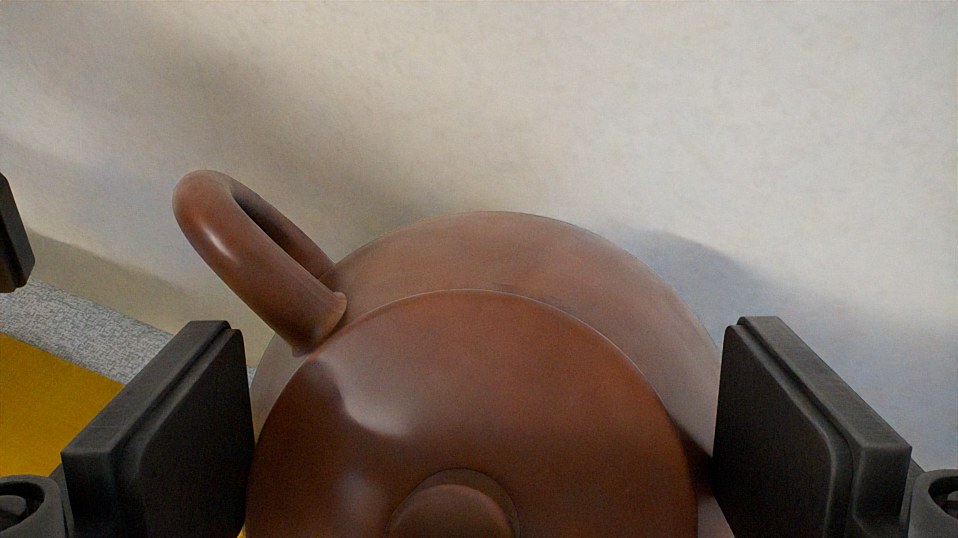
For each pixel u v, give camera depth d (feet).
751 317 0.371
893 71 0.500
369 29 0.643
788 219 0.625
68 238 1.201
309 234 0.922
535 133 0.659
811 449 0.282
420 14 0.611
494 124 0.670
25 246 0.473
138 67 0.804
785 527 0.307
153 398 0.296
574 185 0.689
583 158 0.660
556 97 0.621
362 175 0.796
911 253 0.604
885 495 0.263
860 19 0.483
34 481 0.258
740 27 0.517
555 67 0.599
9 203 0.437
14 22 0.828
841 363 0.732
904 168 0.550
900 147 0.539
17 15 0.816
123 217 1.075
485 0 0.578
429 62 0.645
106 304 1.352
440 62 0.640
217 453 0.346
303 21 0.665
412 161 0.749
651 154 0.628
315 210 0.878
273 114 0.777
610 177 0.665
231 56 0.735
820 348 0.727
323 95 0.726
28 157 1.048
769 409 0.323
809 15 0.493
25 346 0.951
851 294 0.660
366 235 0.877
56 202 1.120
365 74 0.684
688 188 0.640
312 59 0.696
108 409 0.288
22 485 0.259
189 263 1.105
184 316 1.260
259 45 0.709
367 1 0.622
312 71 0.708
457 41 0.617
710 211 0.650
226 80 0.765
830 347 0.721
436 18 0.608
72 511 0.267
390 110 0.707
